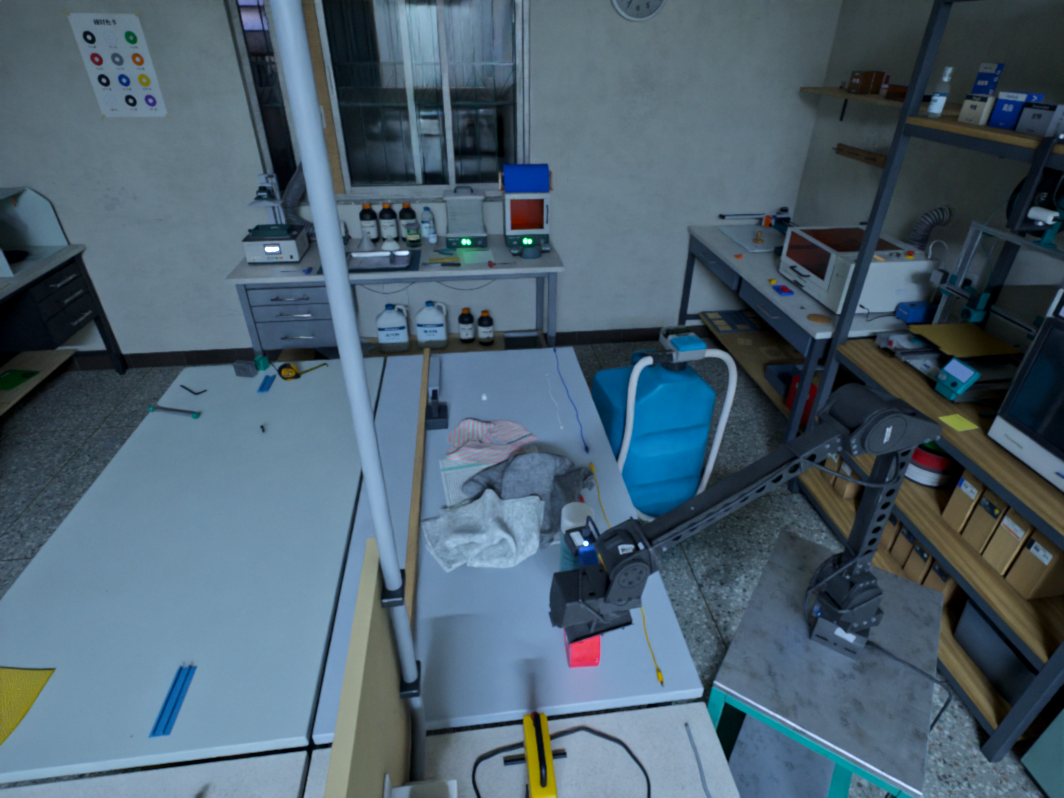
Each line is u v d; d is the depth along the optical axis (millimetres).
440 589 1183
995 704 1671
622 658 1055
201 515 1359
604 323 3778
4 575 2193
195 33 2721
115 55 2725
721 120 3215
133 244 3168
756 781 1374
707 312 3732
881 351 2171
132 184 3016
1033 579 1586
